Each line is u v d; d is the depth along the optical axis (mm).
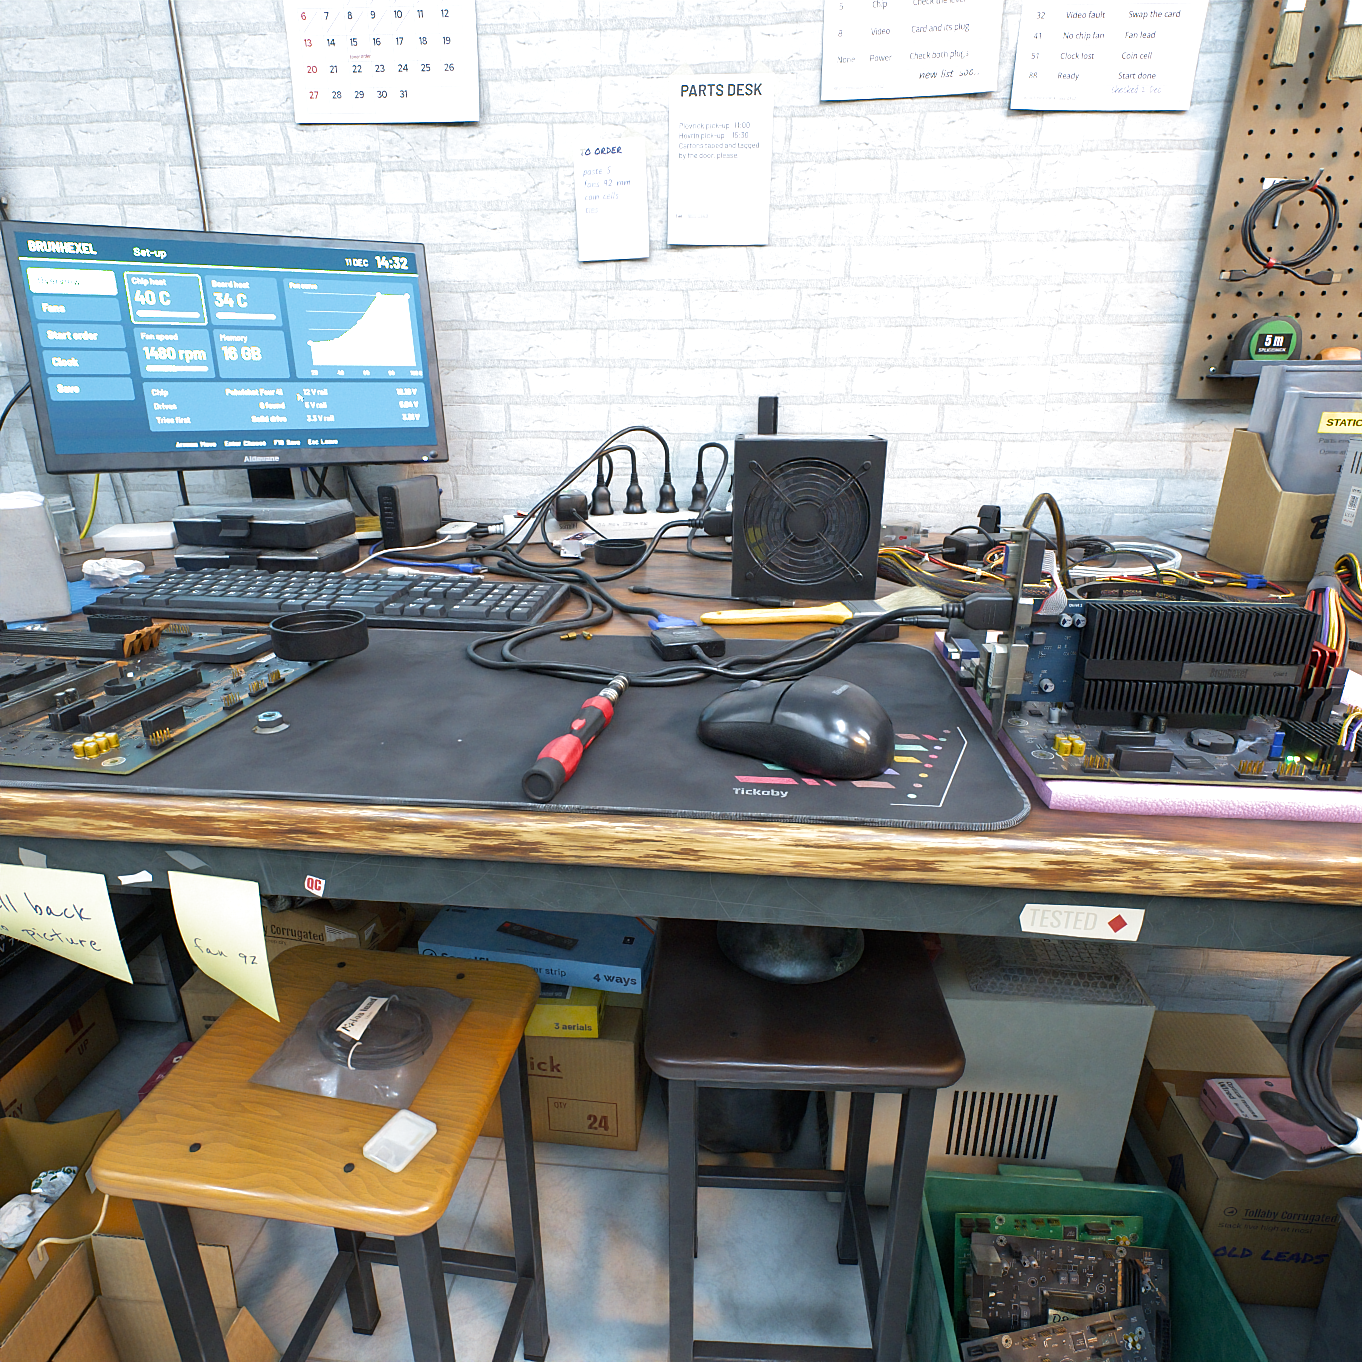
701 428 1194
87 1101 1416
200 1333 740
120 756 460
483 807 416
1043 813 412
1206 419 1128
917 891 411
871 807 411
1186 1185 1101
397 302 1095
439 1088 726
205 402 1032
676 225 1104
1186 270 1071
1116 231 1064
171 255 1001
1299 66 972
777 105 1053
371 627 727
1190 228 1055
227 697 523
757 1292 1118
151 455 1019
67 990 1260
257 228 1160
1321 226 1023
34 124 1141
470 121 1091
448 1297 1112
